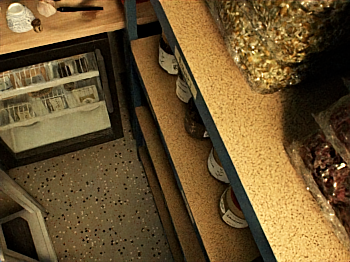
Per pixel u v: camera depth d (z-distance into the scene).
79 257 1.605
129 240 1.654
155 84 0.977
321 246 0.402
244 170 0.441
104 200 1.737
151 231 1.680
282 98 0.497
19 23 0.998
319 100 0.499
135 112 1.377
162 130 0.910
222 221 0.807
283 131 0.471
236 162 0.445
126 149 1.875
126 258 1.615
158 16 0.606
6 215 1.673
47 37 1.022
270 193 0.428
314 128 0.476
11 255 0.946
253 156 0.451
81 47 1.114
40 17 1.055
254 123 0.474
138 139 1.682
